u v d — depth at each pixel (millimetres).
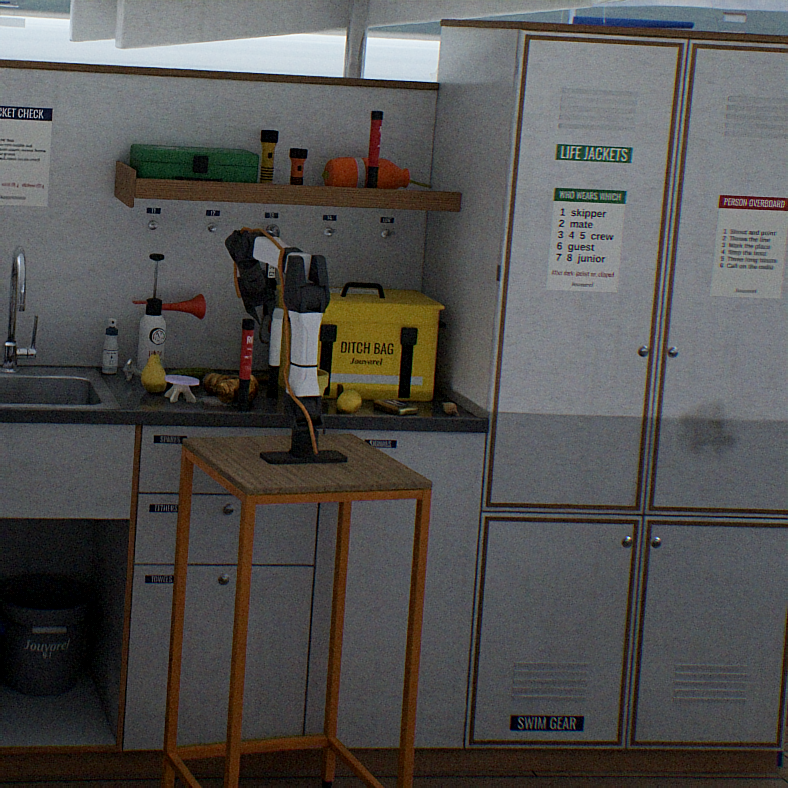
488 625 4134
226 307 4476
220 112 4407
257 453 3739
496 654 4147
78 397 4285
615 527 4158
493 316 4060
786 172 4116
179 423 3929
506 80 4036
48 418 3875
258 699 4058
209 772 4090
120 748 4015
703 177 4083
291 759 4123
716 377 4153
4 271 4364
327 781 4044
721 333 4141
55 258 4382
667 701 4236
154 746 4029
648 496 4162
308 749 4128
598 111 4016
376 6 4632
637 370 4117
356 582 4064
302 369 3686
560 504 4124
